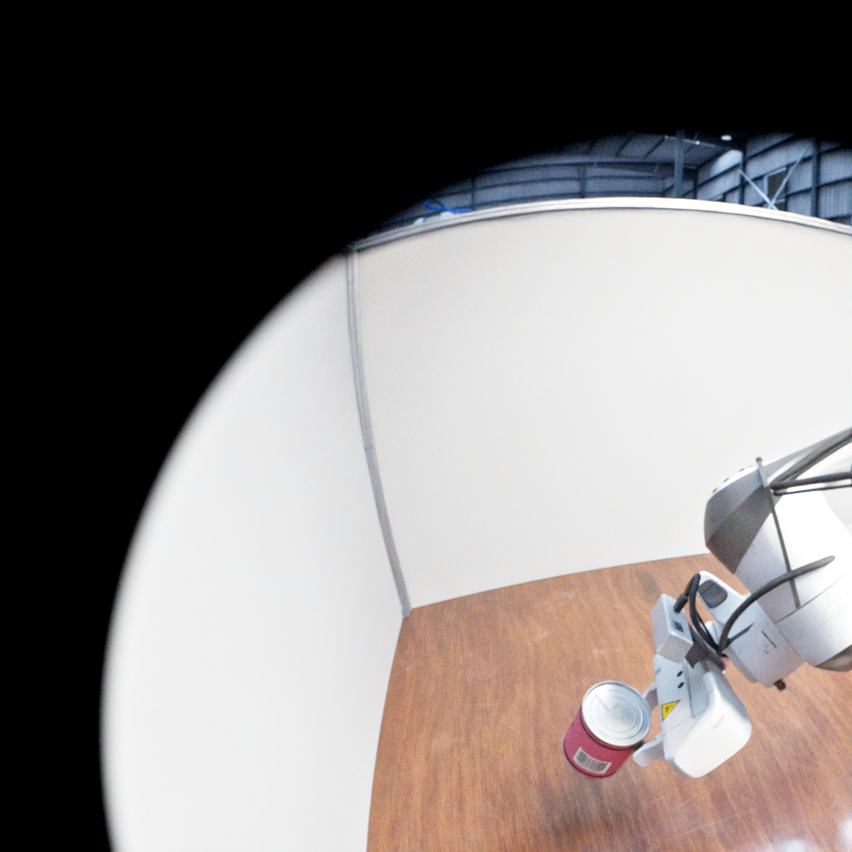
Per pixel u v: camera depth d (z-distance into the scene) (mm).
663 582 1230
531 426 983
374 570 922
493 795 759
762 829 733
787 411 1140
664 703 546
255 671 425
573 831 720
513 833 712
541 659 1003
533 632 1071
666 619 487
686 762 483
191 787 282
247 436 369
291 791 475
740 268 848
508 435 977
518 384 906
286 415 464
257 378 359
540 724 872
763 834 727
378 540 960
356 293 599
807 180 9873
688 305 890
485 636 1062
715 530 385
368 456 860
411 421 866
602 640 1050
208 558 324
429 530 1052
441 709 893
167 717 258
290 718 502
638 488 1173
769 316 951
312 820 515
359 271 574
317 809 536
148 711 232
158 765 239
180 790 265
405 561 1075
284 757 472
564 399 966
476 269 685
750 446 1182
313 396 546
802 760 829
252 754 399
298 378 478
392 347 734
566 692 932
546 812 741
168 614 262
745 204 13358
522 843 700
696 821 740
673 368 991
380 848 673
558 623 1096
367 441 840
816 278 897
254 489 408
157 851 219
